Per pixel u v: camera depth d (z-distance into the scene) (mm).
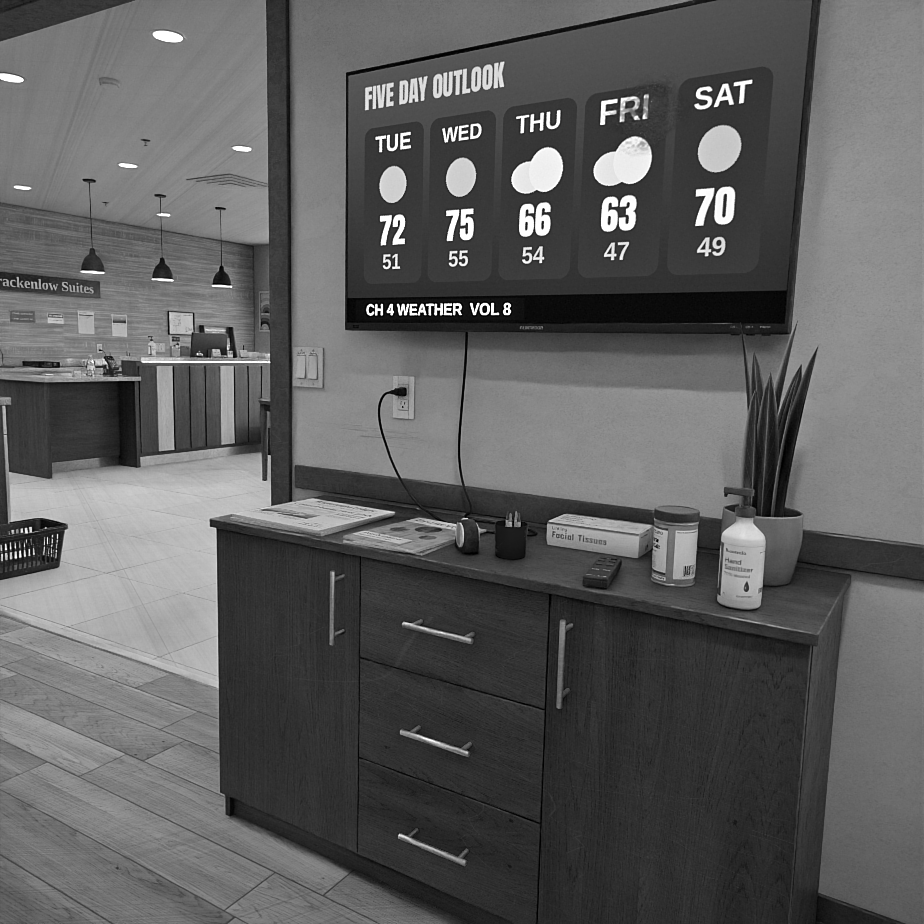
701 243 1641
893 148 1523
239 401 9032
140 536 5164
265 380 9338
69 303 9974
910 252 1525
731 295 1620
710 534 1762
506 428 2022
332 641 1783
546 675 1557
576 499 1940
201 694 2856
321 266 2284
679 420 1788
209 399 8671
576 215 1776
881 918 1666
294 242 2327
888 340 1559
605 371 1868
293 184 2307
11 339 9418
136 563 4528
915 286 1527
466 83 1885
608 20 1696
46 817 2107
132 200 8777
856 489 1615
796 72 1519
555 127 1781
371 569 1757
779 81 1535
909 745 1614
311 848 1991
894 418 1567
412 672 1731
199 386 8541
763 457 1528
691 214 1645
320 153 2243
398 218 2025
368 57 2126
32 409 7233
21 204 9274
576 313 1799
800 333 1640
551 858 1590
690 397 1770
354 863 1919
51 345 9829
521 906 1639
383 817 1813
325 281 2282
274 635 1938
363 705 1810
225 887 1850
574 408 1918
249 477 7575
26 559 4246
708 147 1615
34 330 9637
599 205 1746
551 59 1770
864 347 1582
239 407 9041
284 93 2268
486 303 1917
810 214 1608
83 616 3640
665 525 1504
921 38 1484
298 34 2240
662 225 1679
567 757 1547
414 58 1956
